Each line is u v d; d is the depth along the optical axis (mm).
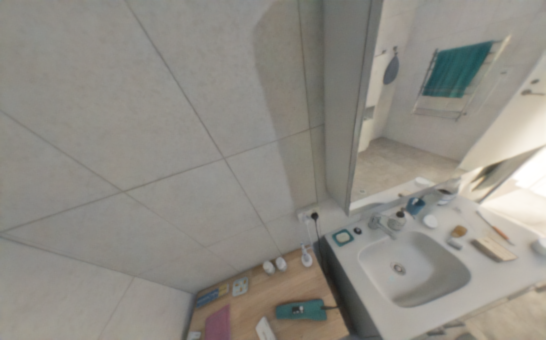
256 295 755
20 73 236
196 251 625
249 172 458
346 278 735
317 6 278
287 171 499
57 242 423
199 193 453
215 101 321
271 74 320
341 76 289
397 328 537
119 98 280
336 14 252
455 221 767
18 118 264
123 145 325
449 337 966
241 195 507
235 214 557
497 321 974
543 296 1012
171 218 482
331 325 610
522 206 1461
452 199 863
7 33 214
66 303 430
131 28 237
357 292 635
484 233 700
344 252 768
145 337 577
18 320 359
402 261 783
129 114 297
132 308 566
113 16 227
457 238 707
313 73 341
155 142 338
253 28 271
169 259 605
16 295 367
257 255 803
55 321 405
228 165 425
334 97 334
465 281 609
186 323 755
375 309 584
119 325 518
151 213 449
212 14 249
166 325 661
